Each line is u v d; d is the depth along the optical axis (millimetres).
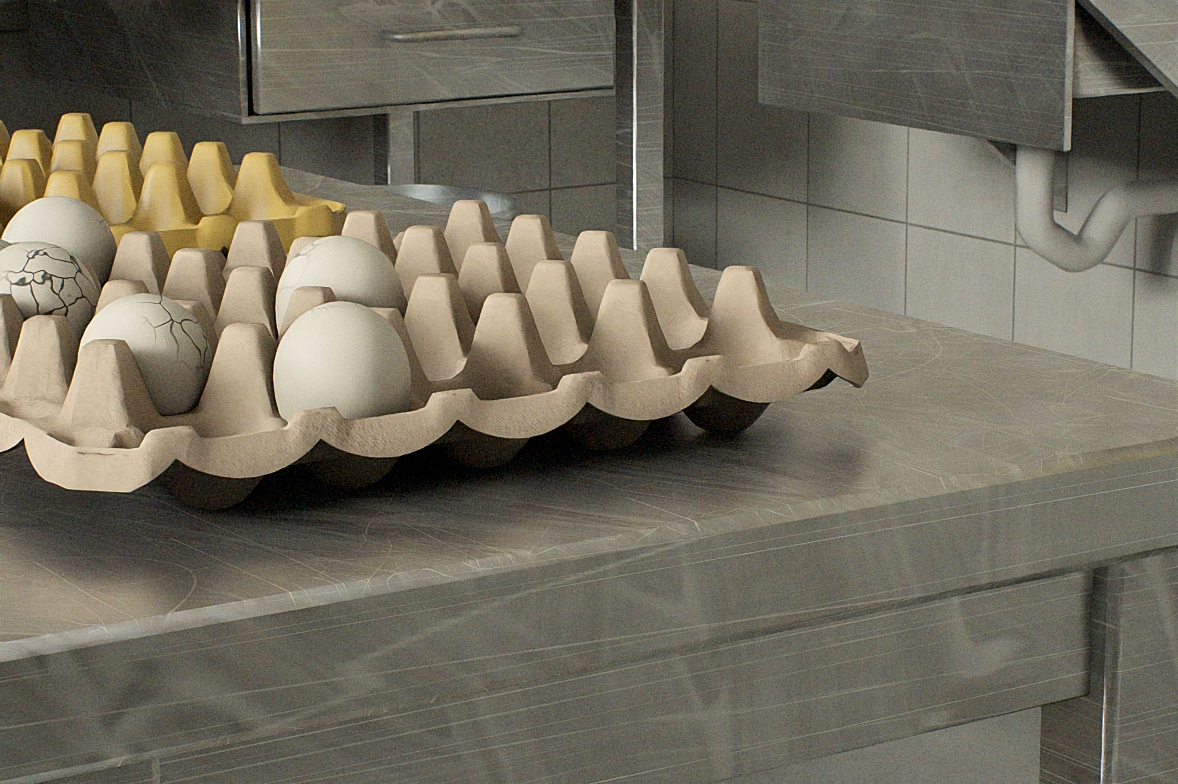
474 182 3872
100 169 1348
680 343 1059
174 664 795
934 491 935
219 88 3015
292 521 891
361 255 1016
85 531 881
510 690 906
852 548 919
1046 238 3071
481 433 935
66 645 778
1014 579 961
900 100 2955
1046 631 1027
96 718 785
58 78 3357
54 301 1002
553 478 942
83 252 1105
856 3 2996
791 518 905
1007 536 954
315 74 2996
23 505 912
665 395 960
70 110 3545
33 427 896
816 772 3168
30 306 999
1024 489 955
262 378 925
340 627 822
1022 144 2811
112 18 3214
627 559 872
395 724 886
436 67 3072
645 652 883
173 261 1071
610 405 949
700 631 892
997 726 3314
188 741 802
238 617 804
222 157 1375
